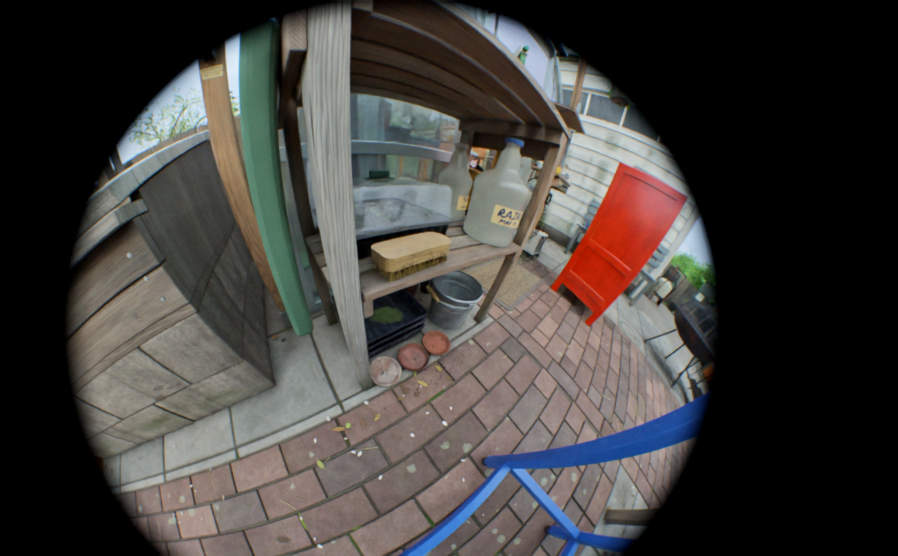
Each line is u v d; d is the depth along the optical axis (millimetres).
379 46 79
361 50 85
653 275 873
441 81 161
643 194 273
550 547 184
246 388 452
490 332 743
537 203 356
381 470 403
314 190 146
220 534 187
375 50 87
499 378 594
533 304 905
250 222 376
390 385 556
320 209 151
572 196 1486
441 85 178
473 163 1345
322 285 570
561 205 1698
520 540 230
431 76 149
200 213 284
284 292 232
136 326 151
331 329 716
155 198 118
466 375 605
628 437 85
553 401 519
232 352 344
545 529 229
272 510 285
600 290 698
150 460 227
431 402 539
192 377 300
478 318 760
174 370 254
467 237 449
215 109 129
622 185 359
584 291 804
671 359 590
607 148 724
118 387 143
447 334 725
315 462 399
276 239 176
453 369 619
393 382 560
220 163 227
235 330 390
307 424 469
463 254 371
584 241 712
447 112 324
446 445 449
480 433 468
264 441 413
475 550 236
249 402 485
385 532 286
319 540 253
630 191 333
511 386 576
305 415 486
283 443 420
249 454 380
